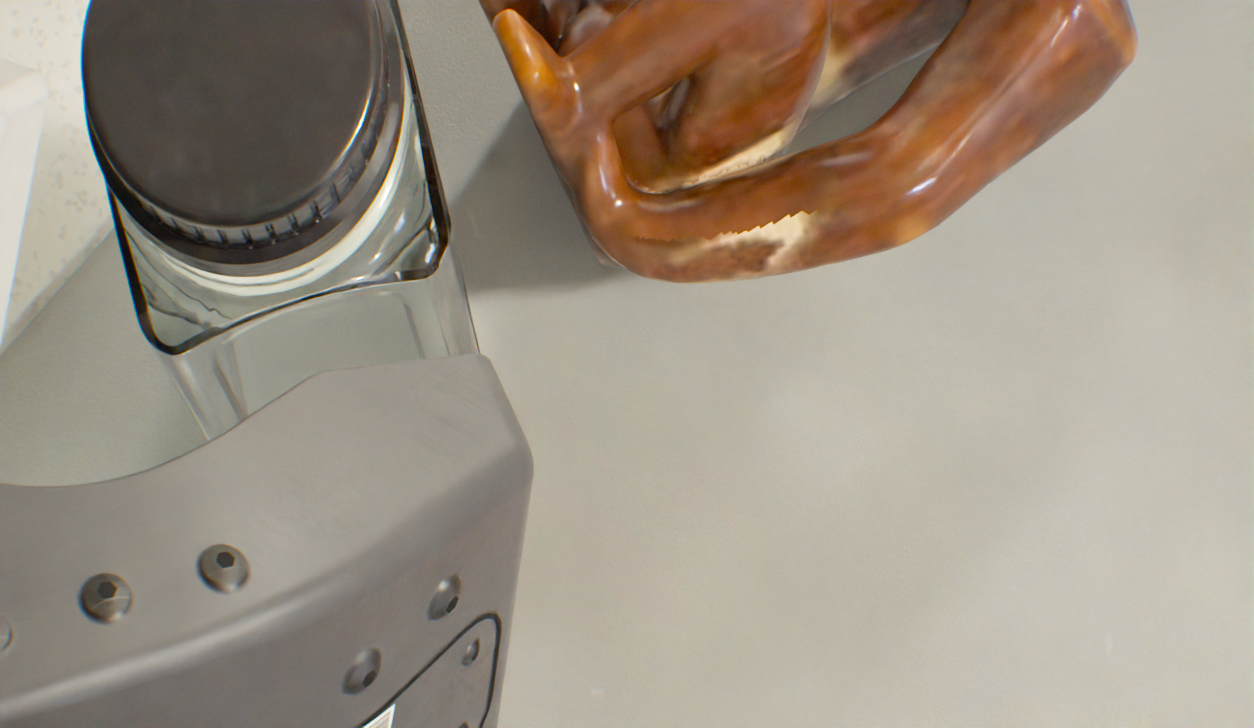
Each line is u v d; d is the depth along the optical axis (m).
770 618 0.674
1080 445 0.679
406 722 0.486
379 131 0.514
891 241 0.638
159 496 0.452
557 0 0.671
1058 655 0.672
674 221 0.636
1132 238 0.685
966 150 0.633
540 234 0.687
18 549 0.444
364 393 0.474
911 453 0.679
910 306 0.684
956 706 0.670
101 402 0.683
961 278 0.684
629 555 0.676
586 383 0.682
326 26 0.506
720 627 0.674
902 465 0.678
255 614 0.445
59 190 0.694
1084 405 0.680
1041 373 0.681
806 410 0.680
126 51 0.506
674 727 0.670
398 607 0.465
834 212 0.633
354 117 0.504
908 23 0.654
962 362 0.682
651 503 0.678
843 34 0.651
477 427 0.477
